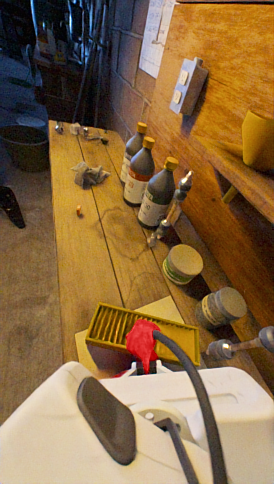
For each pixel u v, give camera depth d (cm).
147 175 53.0
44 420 5.9
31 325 97.0
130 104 102.8
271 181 23.9
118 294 39.9
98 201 59.2
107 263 44.4
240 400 12.9
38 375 84.9
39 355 89.8
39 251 127.2
